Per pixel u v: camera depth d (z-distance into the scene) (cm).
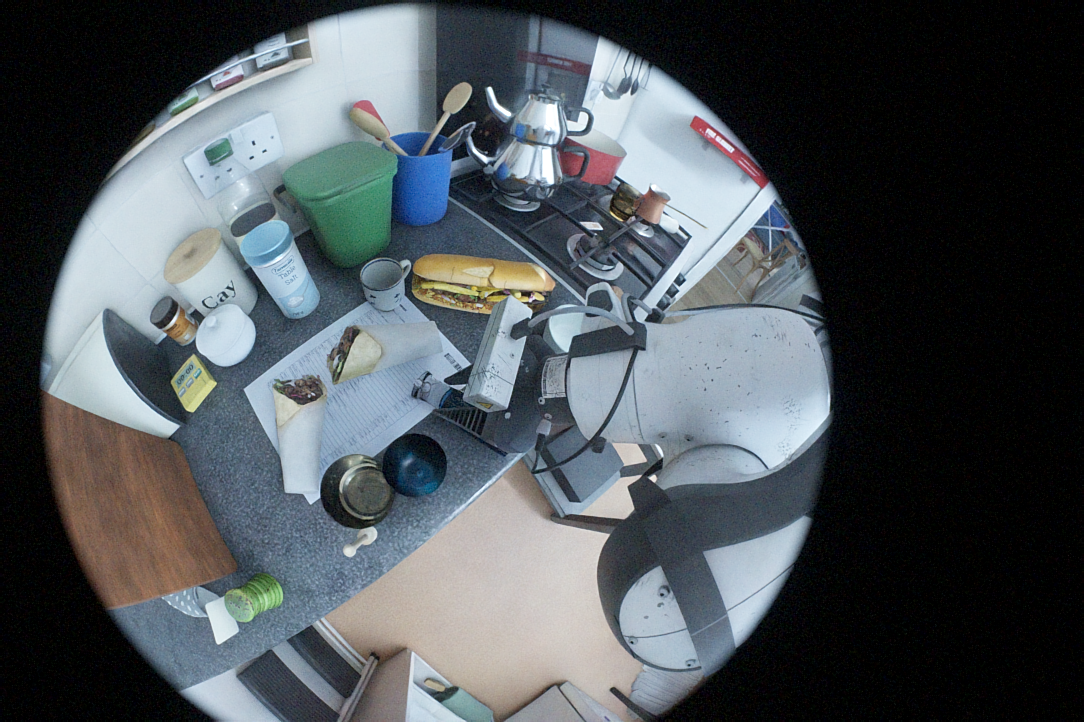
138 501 20.8
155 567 17.5
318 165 32.7
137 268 29.1
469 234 51.1
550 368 21.7
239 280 38.5
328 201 31.6
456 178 55.6
